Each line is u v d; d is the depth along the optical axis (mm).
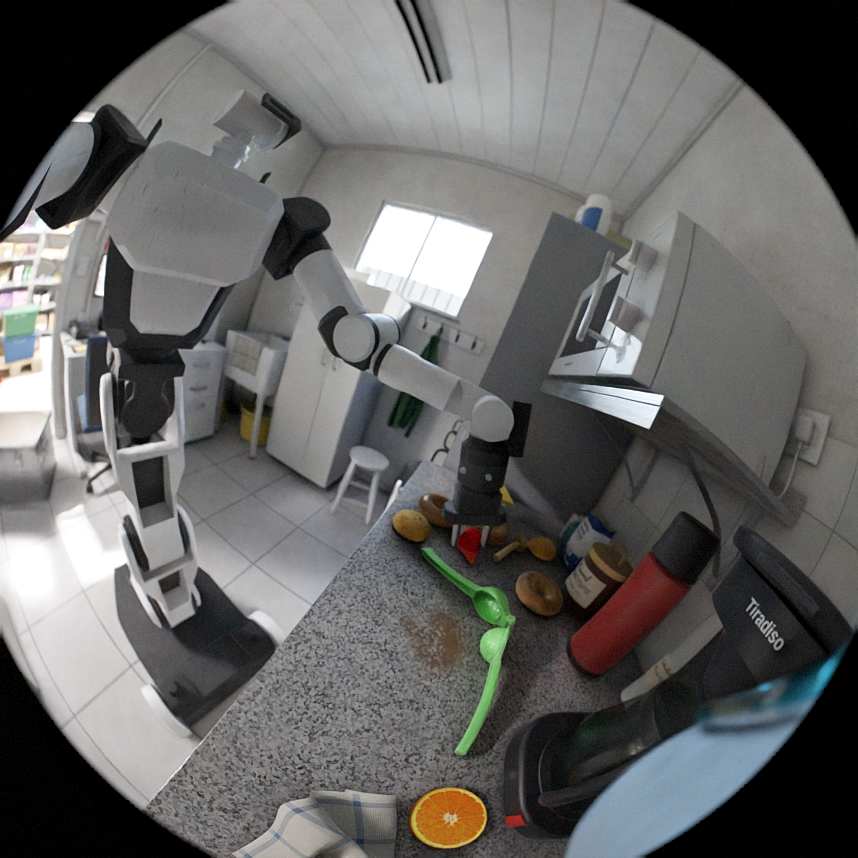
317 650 234
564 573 564
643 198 1064
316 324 1658
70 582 359
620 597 300
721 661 76
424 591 387
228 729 107
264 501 1566
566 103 670
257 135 196
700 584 296
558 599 418
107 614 426
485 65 577
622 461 779
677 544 250
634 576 298
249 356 1659
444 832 66
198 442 1702
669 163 660
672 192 702
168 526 419
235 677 515
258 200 255
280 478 1855
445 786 122
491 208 1664
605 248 646
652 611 248
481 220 1704
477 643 322
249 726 121
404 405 1965
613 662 272
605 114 611
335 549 1496
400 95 969
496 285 1800
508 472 865
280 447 1918
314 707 171
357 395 1777
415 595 373
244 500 1479
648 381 247
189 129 603
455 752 162
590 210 657
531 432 824
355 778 113
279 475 1880
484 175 1598
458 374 1996
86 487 718
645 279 264
